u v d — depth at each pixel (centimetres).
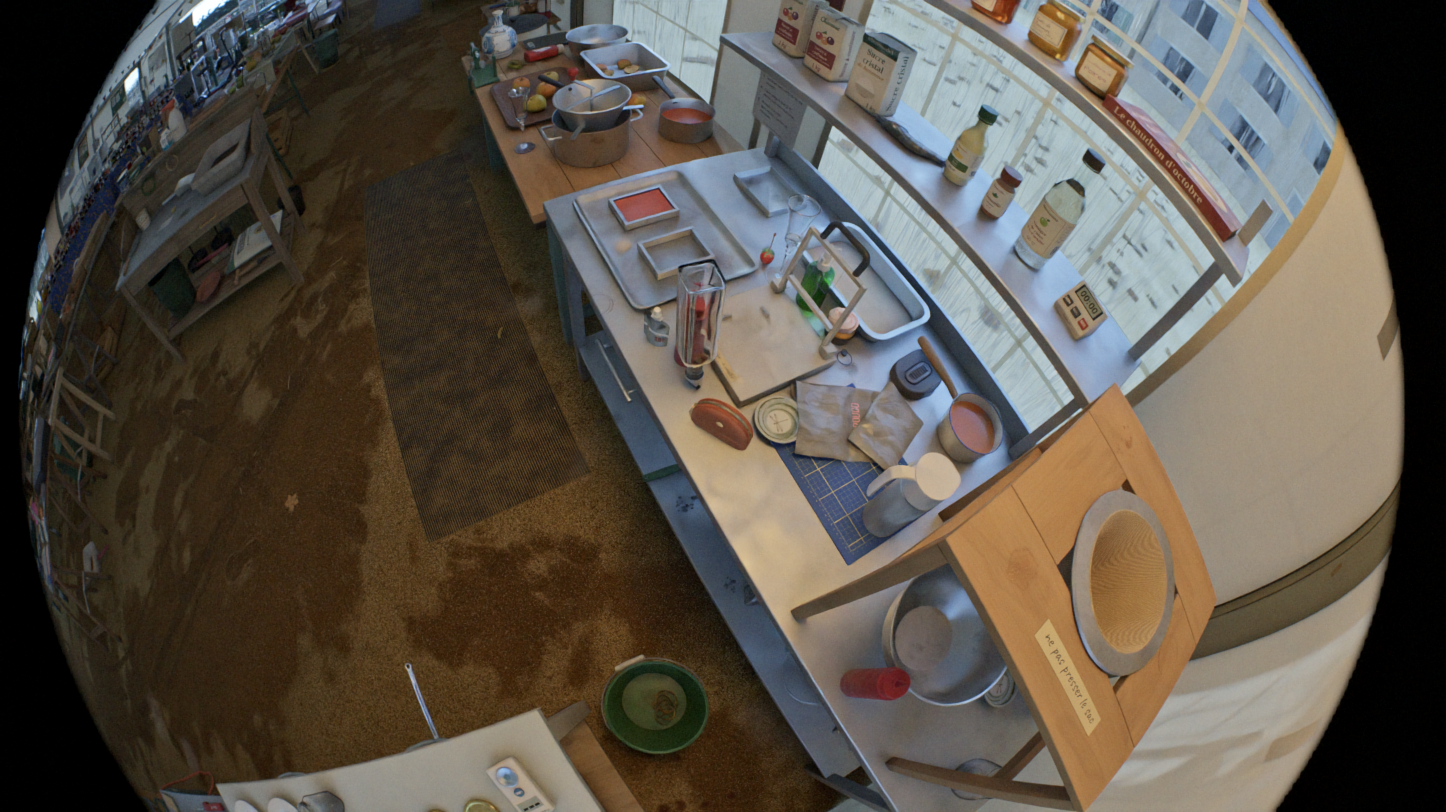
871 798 91.4
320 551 148.7
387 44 343.2
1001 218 75.8
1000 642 36.8
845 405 101.9
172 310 146.5
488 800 61.3
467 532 163.4
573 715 109.4
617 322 106.0
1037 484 43.6
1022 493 43.0
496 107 155.5
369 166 244.2
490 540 163.5
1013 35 47.1
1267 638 44.3
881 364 109.6
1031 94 74.1
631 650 154.0
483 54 179.2
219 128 122.7
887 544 91.6
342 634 137.0
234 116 125.5
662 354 103.8
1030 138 80.8
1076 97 41.2
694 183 129.0
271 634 128.0
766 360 102.5
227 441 157.4
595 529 170.7
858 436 98.8
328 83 305.7
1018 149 85.2
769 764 140.3
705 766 138.2
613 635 155.5
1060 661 35.5
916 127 85.8
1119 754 30.4
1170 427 74.9
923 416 105.1
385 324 195.6
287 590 138.2
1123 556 46.5
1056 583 39.1
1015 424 103.2
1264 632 45.6
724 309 106.9
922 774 59.7
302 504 154.8
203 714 96.2
